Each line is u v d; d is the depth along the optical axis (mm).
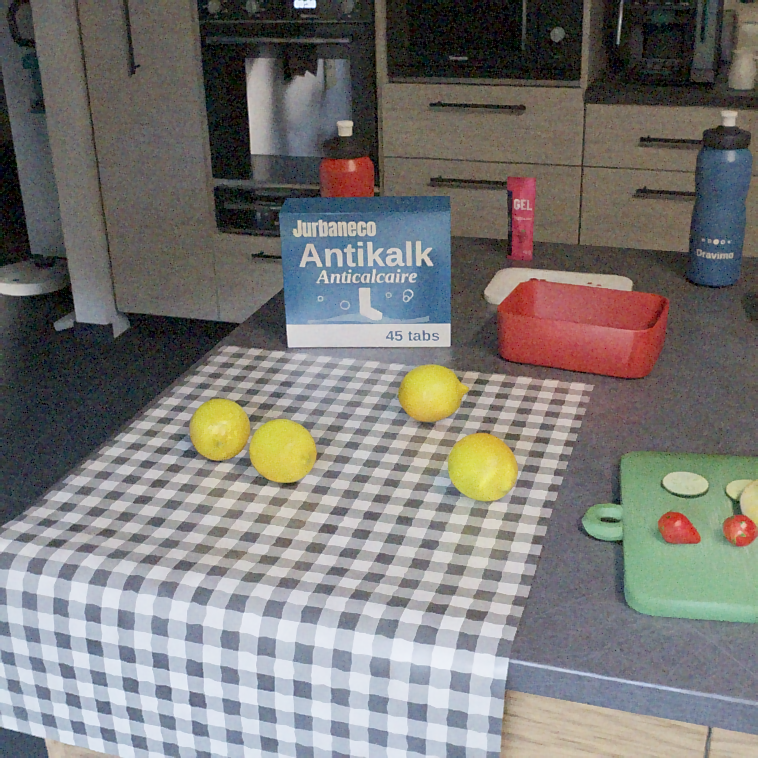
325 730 840
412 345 1313
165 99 3397
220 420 1030
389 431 1112
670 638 796
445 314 1294
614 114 2982
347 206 1273
